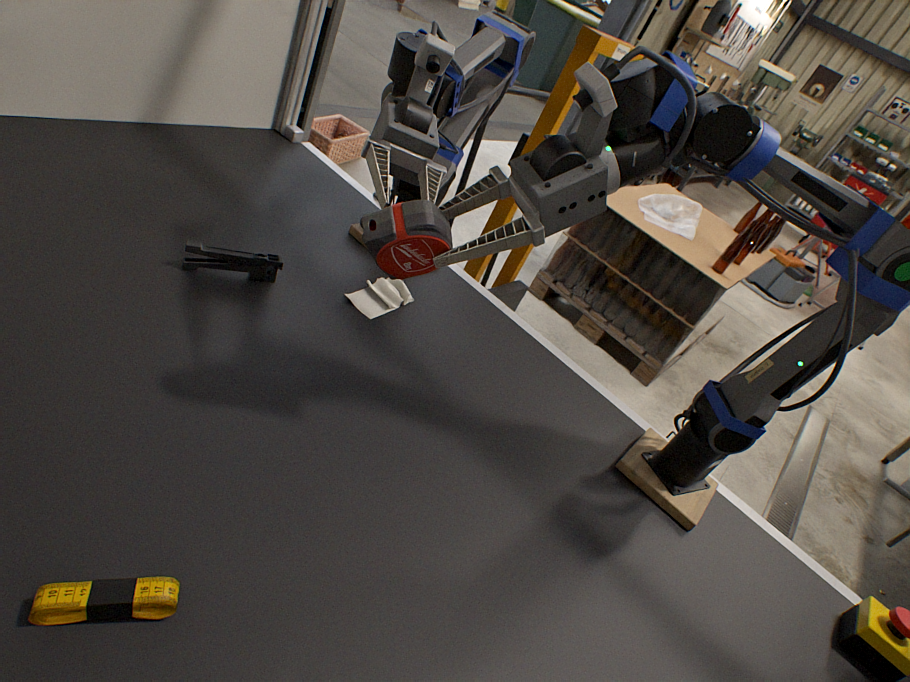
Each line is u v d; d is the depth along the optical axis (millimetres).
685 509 837
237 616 497
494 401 874
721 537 852
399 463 703
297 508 599
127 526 517
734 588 780
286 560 552
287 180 1140
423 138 677
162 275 783
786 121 9045
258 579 528
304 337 806
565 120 5295
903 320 6384
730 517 898
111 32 945
